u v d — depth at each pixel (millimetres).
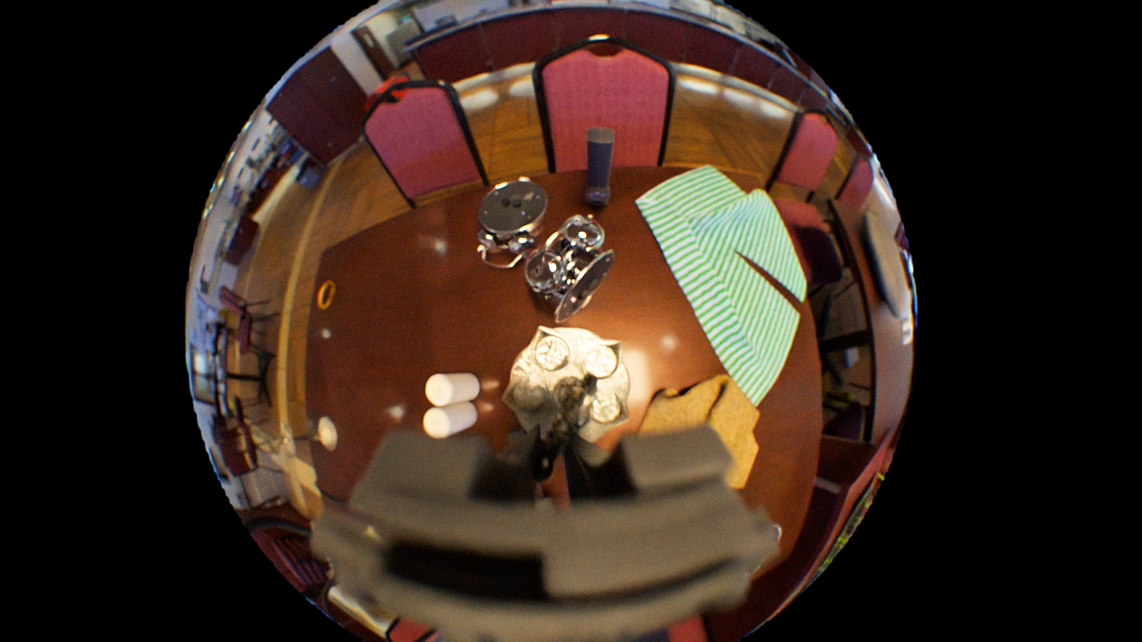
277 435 1303
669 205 347
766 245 322
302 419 1262
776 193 1085
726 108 1312
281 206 2384
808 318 285
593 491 51
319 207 1808
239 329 1154
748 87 1309
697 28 738
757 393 282
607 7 778
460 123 532
